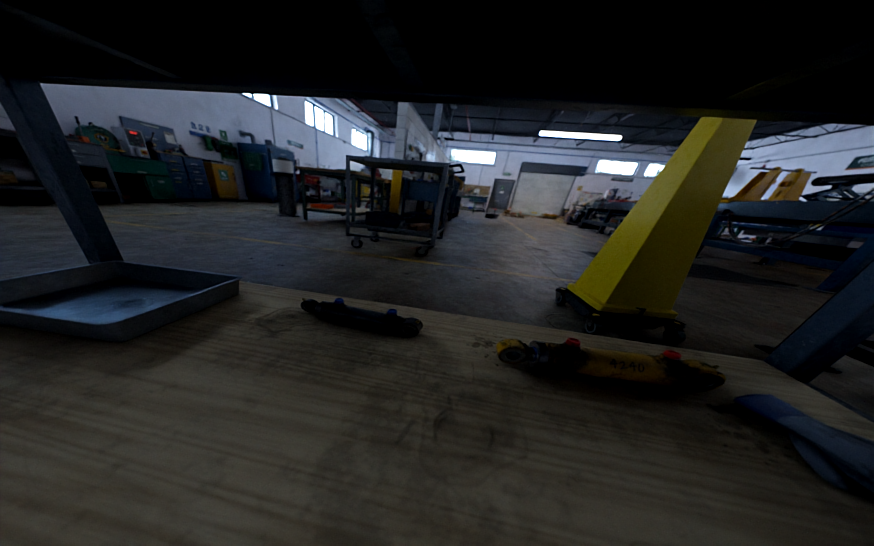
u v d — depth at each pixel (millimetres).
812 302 1845
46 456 292
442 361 531
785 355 622
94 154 3169
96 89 3515
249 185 5969
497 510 282
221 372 443
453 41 401
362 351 538
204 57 537
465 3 321
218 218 3016
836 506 321
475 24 358
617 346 660
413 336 606
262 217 3453
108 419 341
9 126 2953
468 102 535
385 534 253
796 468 367
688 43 354
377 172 4381
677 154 910
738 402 453
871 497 336
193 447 317
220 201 5141
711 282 2170
